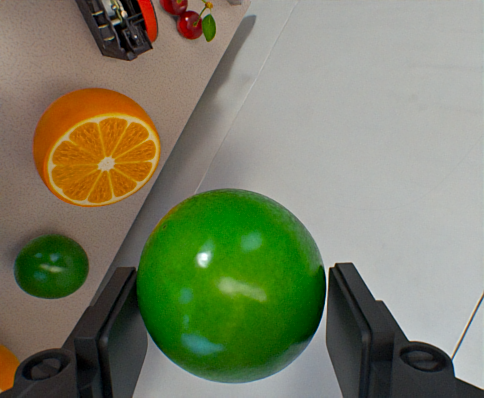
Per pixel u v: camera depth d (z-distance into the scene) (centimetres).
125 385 11.3
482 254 23.3
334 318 12.7
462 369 21.9
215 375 11.5
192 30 39.2
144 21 33.5
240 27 48.7
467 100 27.2
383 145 30.1
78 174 32.8
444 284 24.0
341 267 12.8
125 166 34.7
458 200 25.2
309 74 38.0
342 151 32.3
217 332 10.6
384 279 26.4
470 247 23.8
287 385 28.0
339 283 12.1
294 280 11.3
